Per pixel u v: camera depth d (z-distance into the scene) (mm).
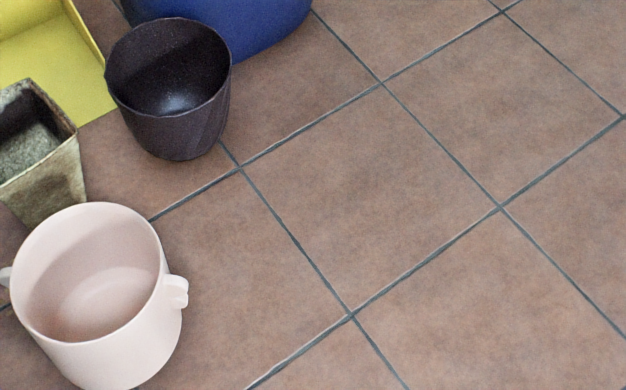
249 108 990
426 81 1022
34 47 1041
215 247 870
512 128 979
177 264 857
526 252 874
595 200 917
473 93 1012
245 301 832
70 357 665
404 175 933
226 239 877
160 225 886
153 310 677
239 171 932
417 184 926
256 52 1037
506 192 921
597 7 1112
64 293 796
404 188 922
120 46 878
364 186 923
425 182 928
